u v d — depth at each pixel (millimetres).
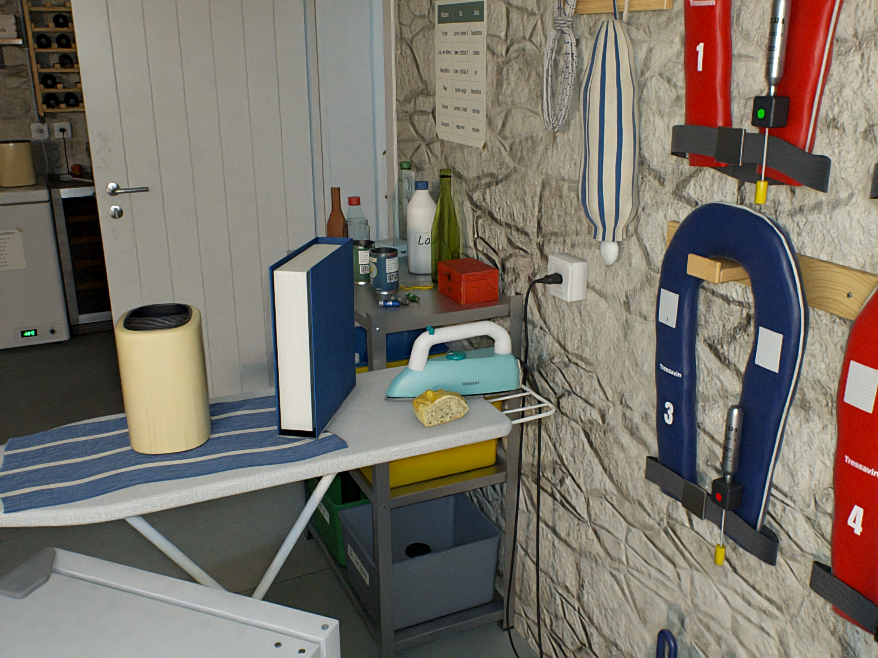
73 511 1341
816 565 1278
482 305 2086
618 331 1769
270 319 3624
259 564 2718
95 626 1107
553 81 1858
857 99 1182
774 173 1256
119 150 3202
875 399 1139
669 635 1548
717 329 1500
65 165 5053
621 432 1809
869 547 1182
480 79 2149
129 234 3303
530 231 2036
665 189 1573
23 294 4535
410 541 2588
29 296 4550
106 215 3251
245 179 3413
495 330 1756
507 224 2133
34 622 1115
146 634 1091
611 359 1805
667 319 1505
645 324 1683
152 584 1192
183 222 3369
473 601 2382
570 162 1842
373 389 1796
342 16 3426
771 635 1483
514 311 2105
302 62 3366
